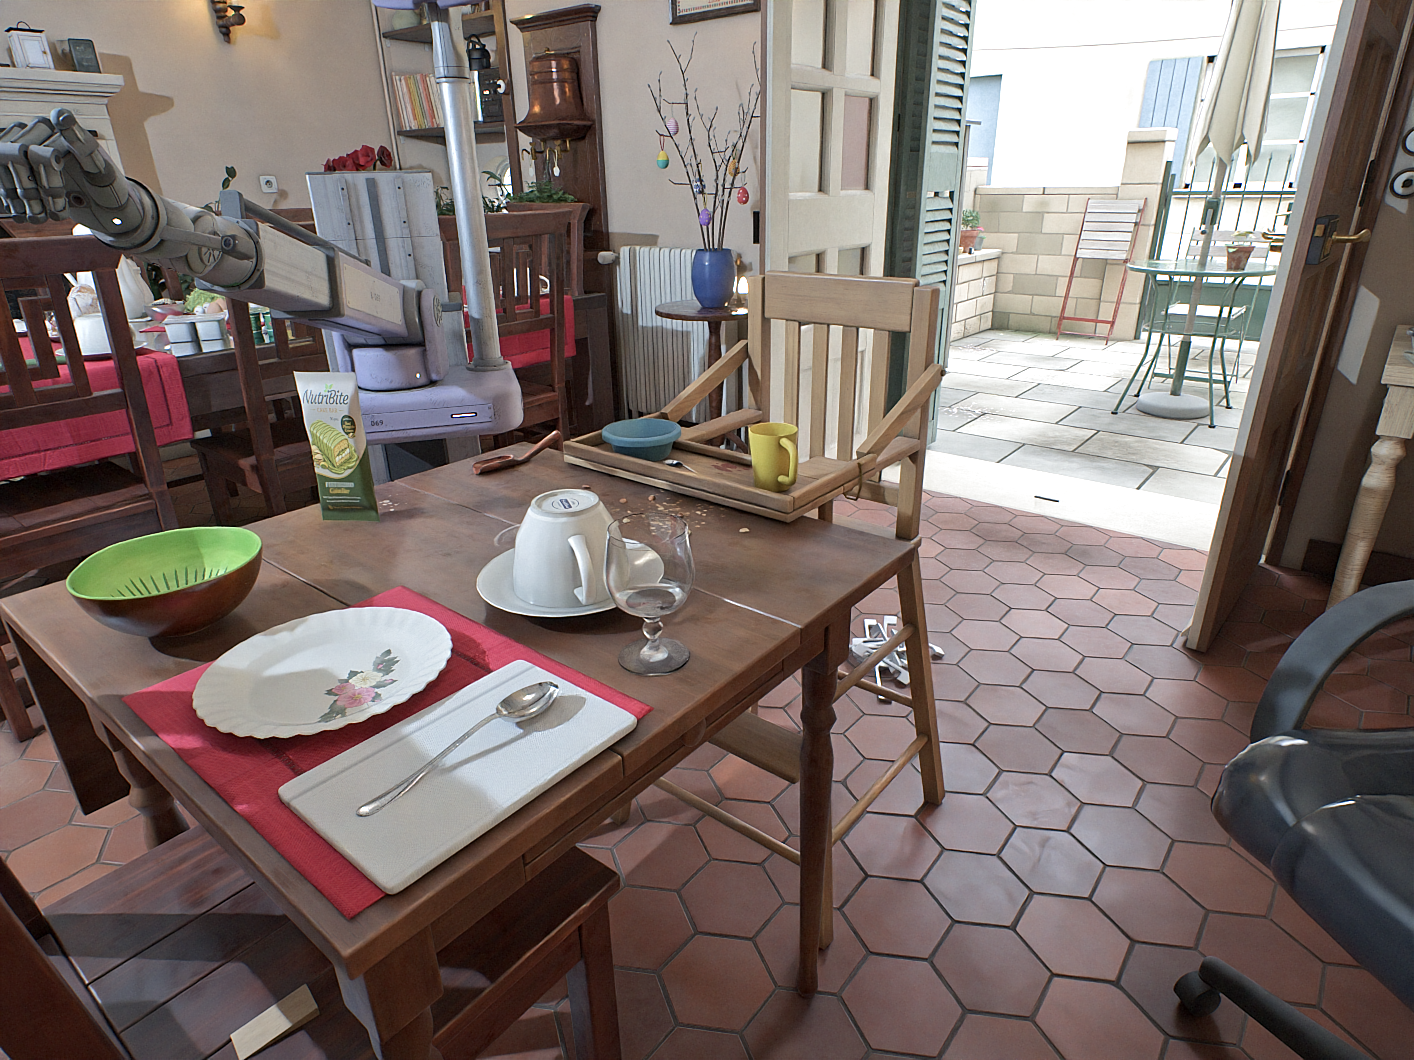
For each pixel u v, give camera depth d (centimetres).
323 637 75.6
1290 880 84.2
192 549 84.9
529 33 377.1
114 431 196.7
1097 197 589.4
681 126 346.1
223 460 228.5
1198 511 299.7
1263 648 214.3
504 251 250.4
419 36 447.4
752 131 326.1
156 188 388.1
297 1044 70.5
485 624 79.8
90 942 80.4
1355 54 158.7
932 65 293.6
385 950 47.9
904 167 312.4
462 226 155.1
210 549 85.2
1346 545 194.8
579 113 368.8
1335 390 236.0
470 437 176.1
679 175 354.6
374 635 76.1
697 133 342.3
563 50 368.4
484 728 62.9
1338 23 158.9
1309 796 86.8
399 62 459.1
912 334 127.4
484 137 469.5
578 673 71.1
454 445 175.8
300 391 98.2
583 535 79.1
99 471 214.9
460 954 78.5
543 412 284.2
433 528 102.2
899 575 143.9
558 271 267.6
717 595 84.6
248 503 325.2
